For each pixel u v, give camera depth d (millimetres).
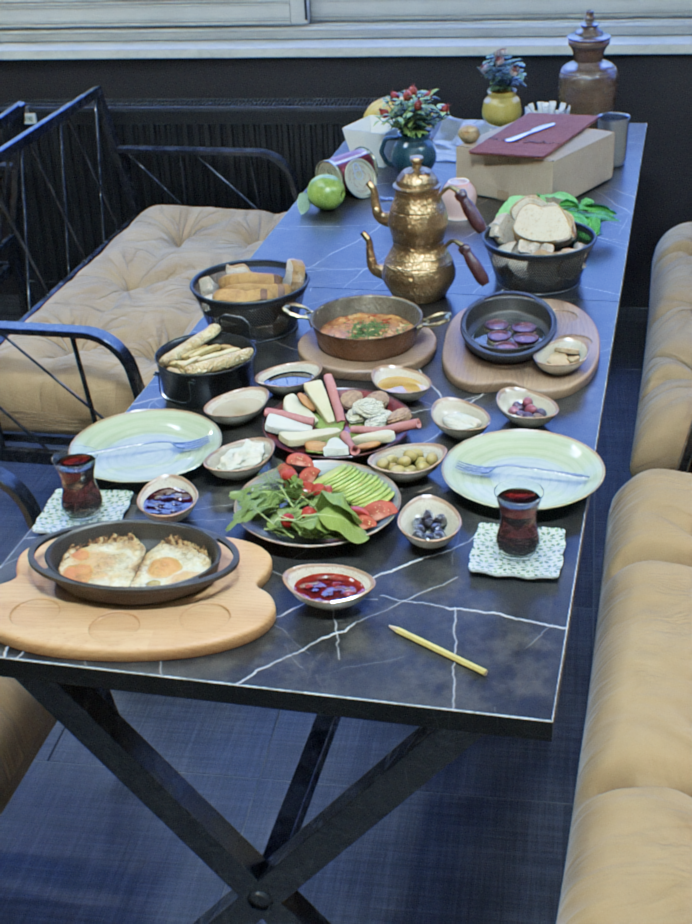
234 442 2033
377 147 3265
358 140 3281
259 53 3952
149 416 2147
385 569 1775
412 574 1762
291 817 1911
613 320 2439
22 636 1649
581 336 2344
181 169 3944
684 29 3819
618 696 1926
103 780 2536
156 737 2635
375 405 2106
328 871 2313
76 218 4193
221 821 1789
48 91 4148
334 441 2037
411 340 2313
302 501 1873
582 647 2821
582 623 2893
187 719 2678
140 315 3229
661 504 2347
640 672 1949
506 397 2136
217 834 1771
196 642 1623
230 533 1870
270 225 3789
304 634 1660
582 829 1753
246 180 4043
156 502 1912
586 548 3145
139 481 1954
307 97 4027
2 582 1790
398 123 3147
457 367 2252
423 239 2480
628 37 3835
